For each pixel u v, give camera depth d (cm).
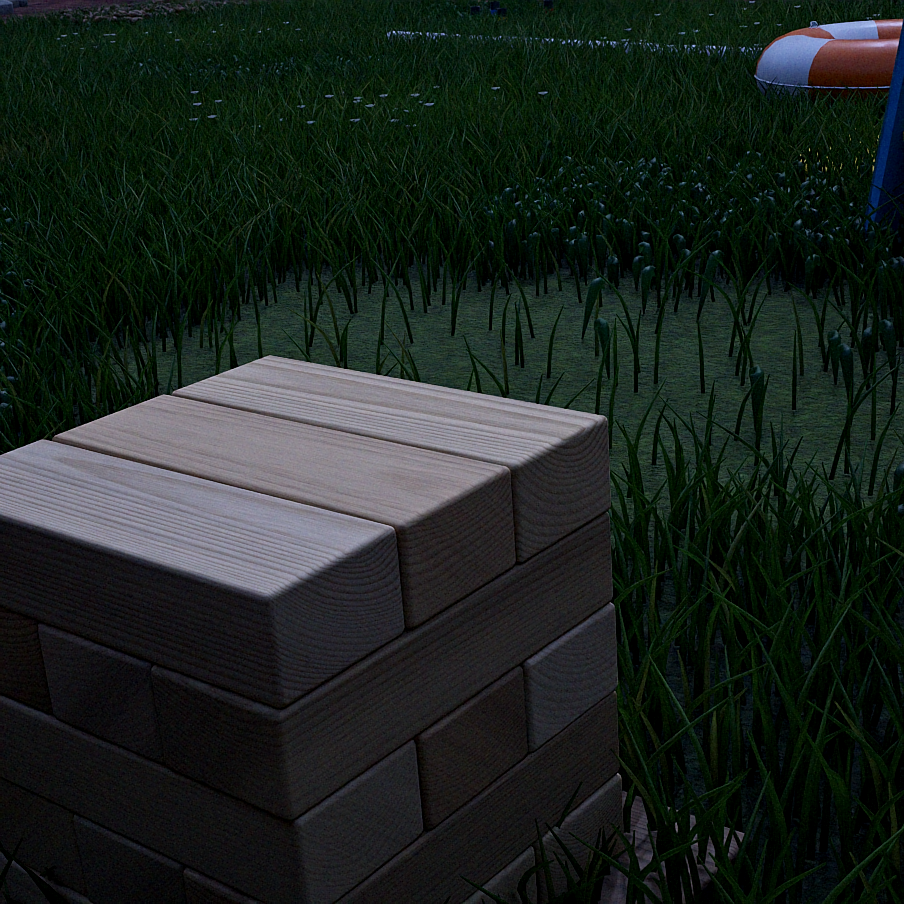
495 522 61.1
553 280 187.6
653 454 126.6
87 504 60.7
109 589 57.2
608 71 332.6
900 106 178.1
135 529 57.9
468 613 60.7
